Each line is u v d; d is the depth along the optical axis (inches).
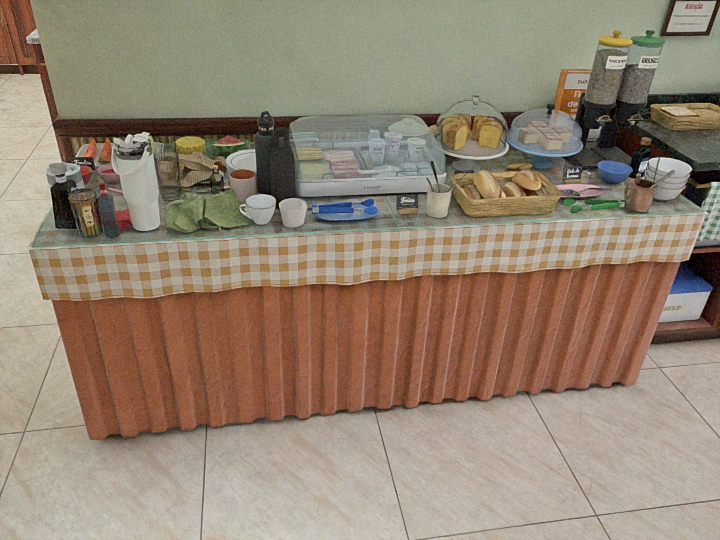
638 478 80.27
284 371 80.89
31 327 100.77
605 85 83.10
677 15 93.63
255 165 80.52
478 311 80.58
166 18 81.82
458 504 75.65
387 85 92.00
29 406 86.35
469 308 80.38
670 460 83.04
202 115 89.50
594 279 81.12
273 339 76.80
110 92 85.58
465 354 84.40
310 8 84.29
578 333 85.91
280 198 72.38
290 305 75.27
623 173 81.84
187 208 68.31
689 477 80.83
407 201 73.86
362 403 86.29
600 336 87.09
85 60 82.84
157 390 78.11
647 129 91.45
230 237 68.03
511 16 89.83
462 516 74.27
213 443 82.01
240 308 73.60
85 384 75.34
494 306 81.26
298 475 78.23
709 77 101.08
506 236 74.25
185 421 81.52
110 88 85.30
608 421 88.47
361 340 79.59
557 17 91.15
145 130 88.60
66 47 81.60
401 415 87.62
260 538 70.75
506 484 78.46
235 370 78.70
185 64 85.32
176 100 87.71
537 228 74.31
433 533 72.19
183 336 74.85
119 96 86.07
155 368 76.54
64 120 86.13
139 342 73.65
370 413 87.68
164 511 73.22
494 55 92.50
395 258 72.70
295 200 70.97
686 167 78.79
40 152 160.31
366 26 86.89
